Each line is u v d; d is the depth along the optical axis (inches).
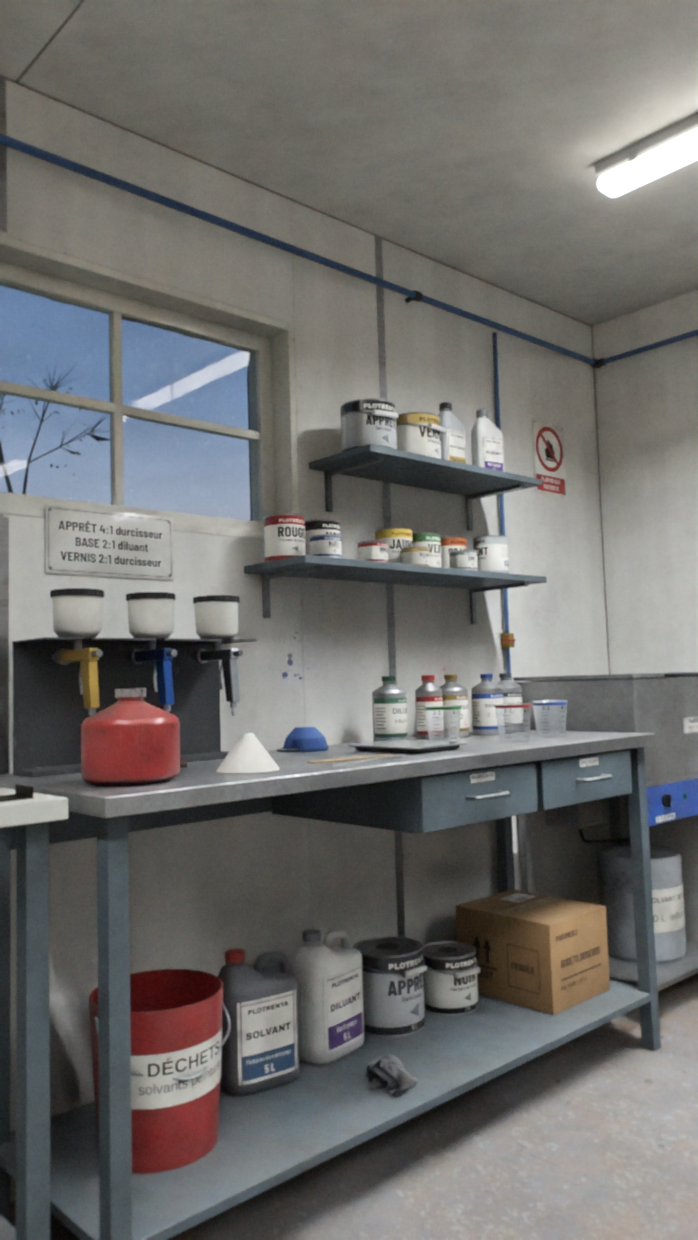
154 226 94.49
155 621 81.67
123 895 62.15
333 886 103.87
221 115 91.29
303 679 103.24
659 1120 88.41
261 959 85.85
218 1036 73.84
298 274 107.29
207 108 90.13
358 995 91.99
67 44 80.74
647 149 97.20
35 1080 59.25
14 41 80.21
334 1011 88.99
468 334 127.68
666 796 116.49
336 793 89.44
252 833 96.97
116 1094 60.78
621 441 144.60
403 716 103.26
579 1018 97.96
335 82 86.81
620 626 143.80
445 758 82.98
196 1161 70.99
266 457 106.06
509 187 106.26
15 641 79.46
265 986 83.68
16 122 85.27
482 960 106.25
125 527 89.44
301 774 71.78
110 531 88.33
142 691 69.69
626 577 143.27
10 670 80.97
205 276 98.33
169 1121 69.93
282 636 101.65
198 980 79.36
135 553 89.96
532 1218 73.11
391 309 117.53
